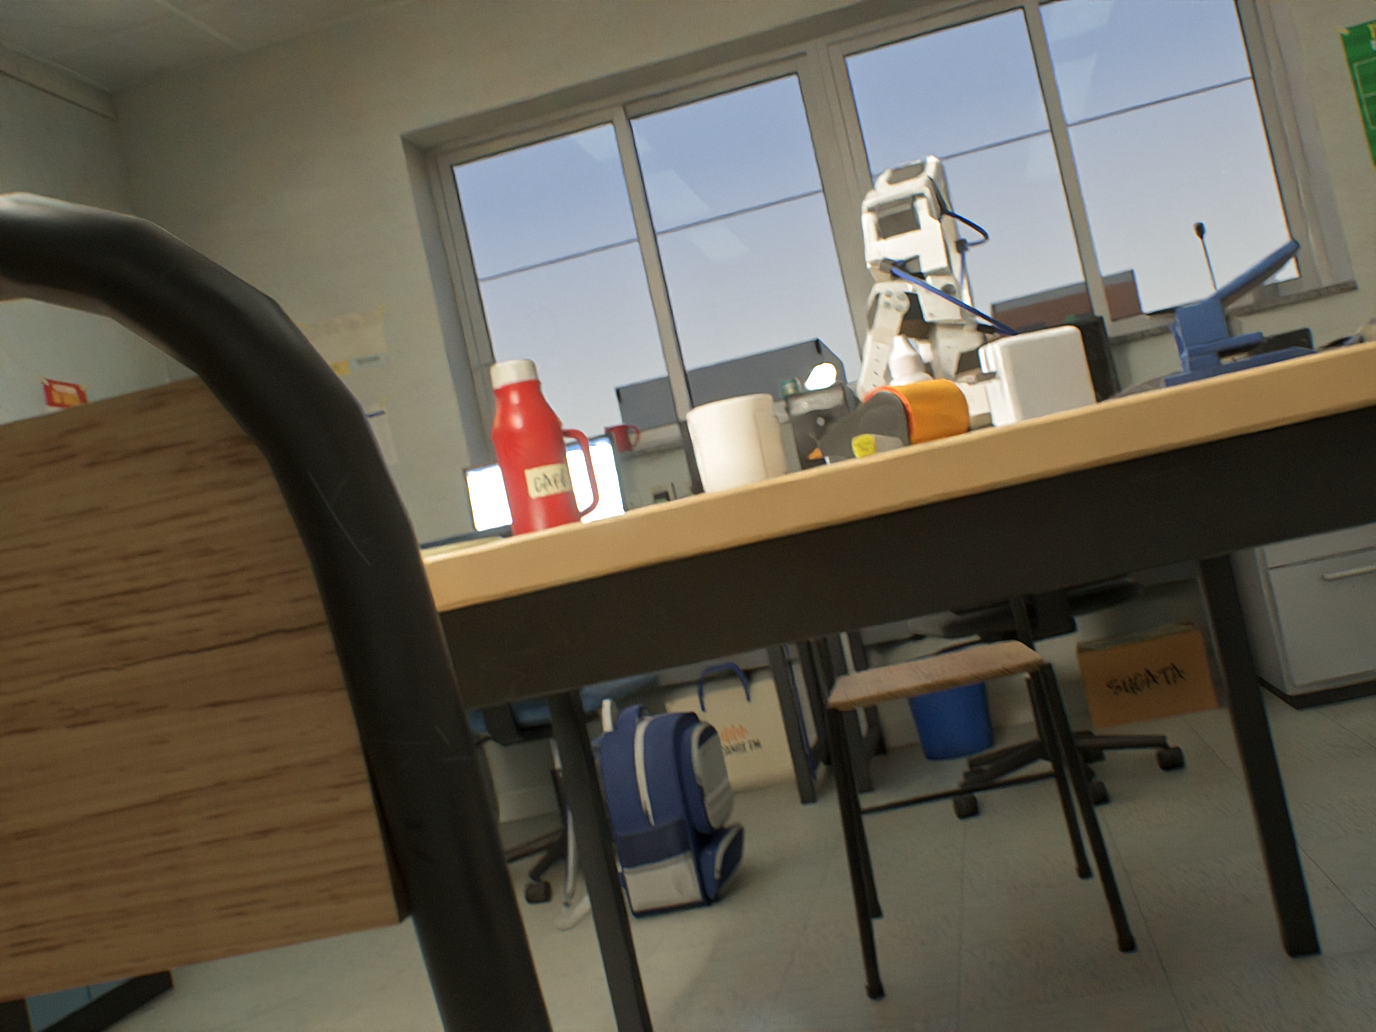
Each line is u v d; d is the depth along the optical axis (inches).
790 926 110.17
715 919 117.16
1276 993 76.42
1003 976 88.42
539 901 137.16
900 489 29.55
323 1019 113.14
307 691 12.02
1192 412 28.50
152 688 12.19
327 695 12.00
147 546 12.20
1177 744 145.61
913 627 143.03
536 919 131.14
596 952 115.09
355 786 11.97
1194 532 30.70
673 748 121.69
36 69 185.14
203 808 12.14
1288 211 182.80
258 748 12.08
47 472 12.31
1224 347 33.82
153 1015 126.87
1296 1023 72.06
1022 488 31.34
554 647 33.28
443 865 11.79
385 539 11.61
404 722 11.67
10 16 172.56
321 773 12.01
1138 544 30.91
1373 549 145.34
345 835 11.98
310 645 12.02
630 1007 87.84
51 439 12.31
